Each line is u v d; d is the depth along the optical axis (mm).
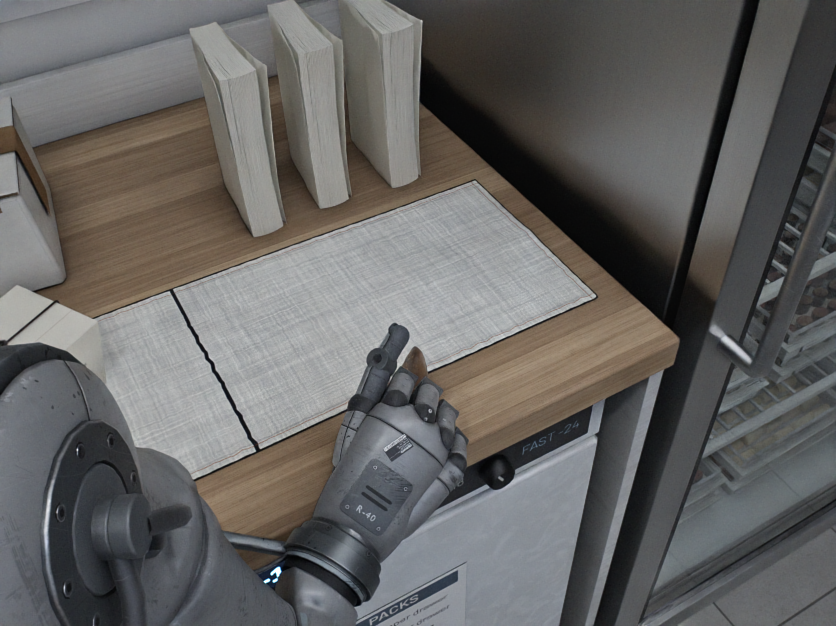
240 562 366
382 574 792
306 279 808
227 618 344
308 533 525
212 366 730
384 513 542
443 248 834
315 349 743
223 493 641
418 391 595
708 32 625
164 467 305
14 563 170
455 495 773
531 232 844
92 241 862
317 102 801
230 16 1031
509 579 952
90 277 823
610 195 812
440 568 846
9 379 190
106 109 1005
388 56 801
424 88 1087
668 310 802
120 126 1018
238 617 356
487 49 914
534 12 812
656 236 771
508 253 824
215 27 805
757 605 1492
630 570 1073
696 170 692
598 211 840
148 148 981
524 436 706
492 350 736
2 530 169
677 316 791
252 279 811
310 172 871
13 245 765
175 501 298
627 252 821
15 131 801
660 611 1288
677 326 796
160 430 684
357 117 930
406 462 549
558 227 860
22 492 175
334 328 760
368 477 544
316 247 842
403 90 834
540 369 719
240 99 751
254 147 789
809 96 608
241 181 808
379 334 753
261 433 679
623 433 860
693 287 754
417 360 661
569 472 856
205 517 319
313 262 826
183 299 794
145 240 860
